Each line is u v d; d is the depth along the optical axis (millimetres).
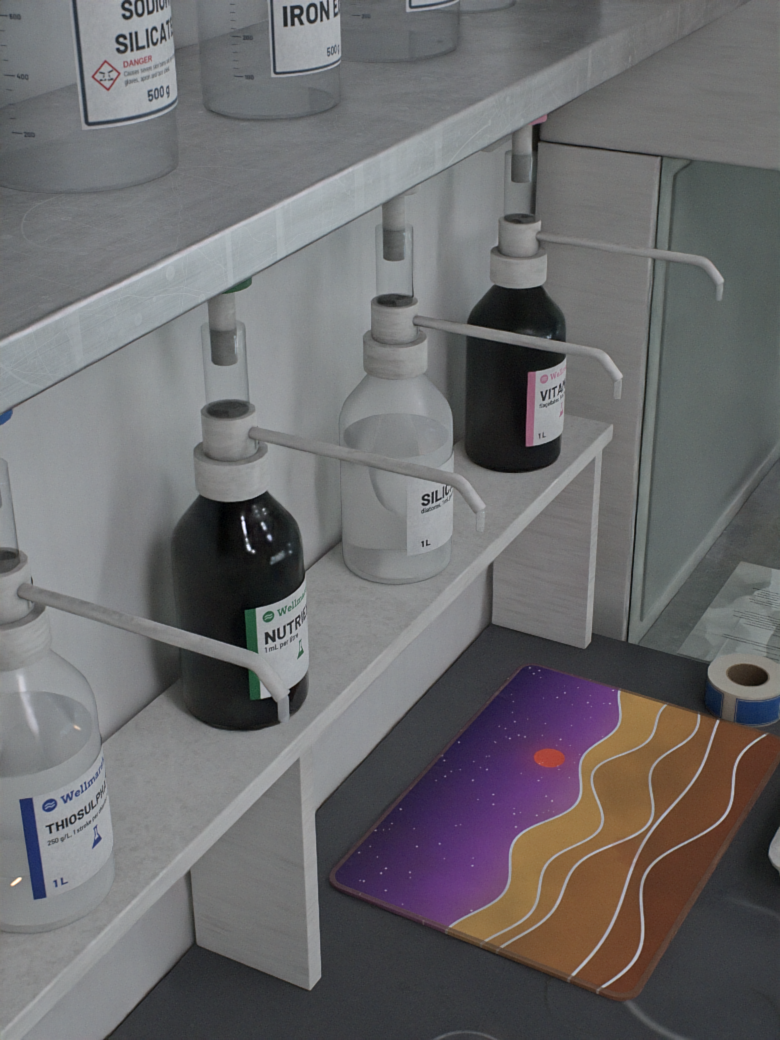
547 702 1634
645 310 1612
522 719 1609
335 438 1372
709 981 1295
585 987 1287
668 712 1617
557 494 1515
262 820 1230
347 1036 1247
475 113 915
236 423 1069
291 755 1145
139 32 745
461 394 1585
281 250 763
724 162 1508
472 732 1590
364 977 1303
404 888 1390
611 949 1322
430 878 1401
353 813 1487
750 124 1480
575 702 1634
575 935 1337
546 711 1620
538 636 1753
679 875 1401
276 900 1262
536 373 1467
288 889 1249
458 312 1536
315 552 1386
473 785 1515
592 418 1694
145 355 1102
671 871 1406
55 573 1067
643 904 1369
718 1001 1276
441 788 1512
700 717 1609
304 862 1227
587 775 1527
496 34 1079
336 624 1283
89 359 651
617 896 1378
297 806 1204
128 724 1165
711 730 1589
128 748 1140
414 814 1478
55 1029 1190
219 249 716
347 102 918
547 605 1727
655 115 1521
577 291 1639
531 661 1709
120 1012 1268
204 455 1089
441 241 1469
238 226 726
